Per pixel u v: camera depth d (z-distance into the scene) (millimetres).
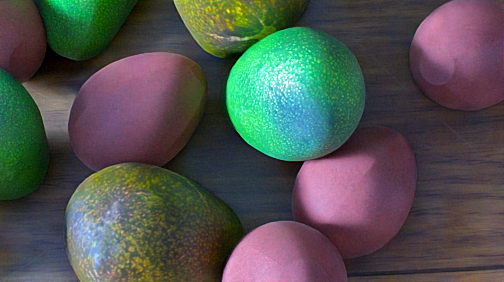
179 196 441
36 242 505
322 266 422
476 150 522
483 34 466
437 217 513
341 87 434
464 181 517
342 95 435
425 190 516
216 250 450
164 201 434
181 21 535
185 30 534
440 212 513
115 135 463
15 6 480
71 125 478
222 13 458
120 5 496
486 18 473
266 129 446
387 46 534
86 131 468
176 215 434
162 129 466
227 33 470
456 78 464
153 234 426
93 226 428
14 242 505
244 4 451
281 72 435
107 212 430
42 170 487
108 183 438
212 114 523
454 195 516
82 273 437
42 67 527
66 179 513
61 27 493
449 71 463
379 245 471
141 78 465
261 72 443
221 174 516
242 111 454
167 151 476
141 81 464
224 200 512
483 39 465
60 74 527
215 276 457
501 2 542
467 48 462
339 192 456
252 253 428
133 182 437
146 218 428
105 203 432
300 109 432
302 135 440
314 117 433
